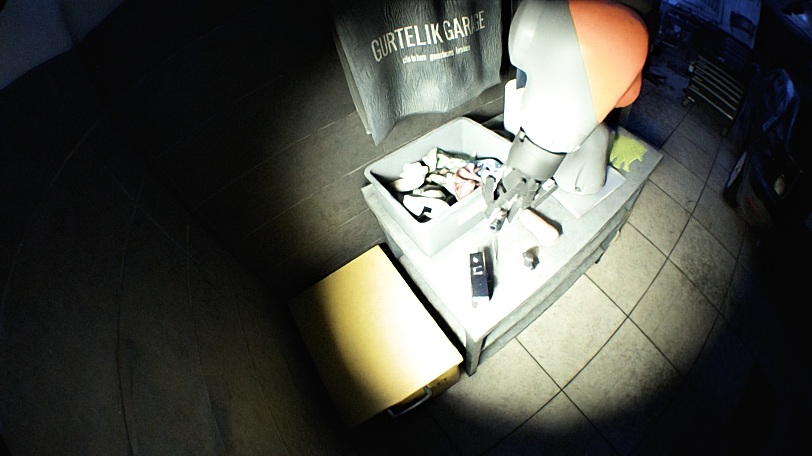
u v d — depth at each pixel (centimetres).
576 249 74.3
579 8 20.7
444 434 118.2
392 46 57.3
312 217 95.6
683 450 75.1
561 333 139.5
